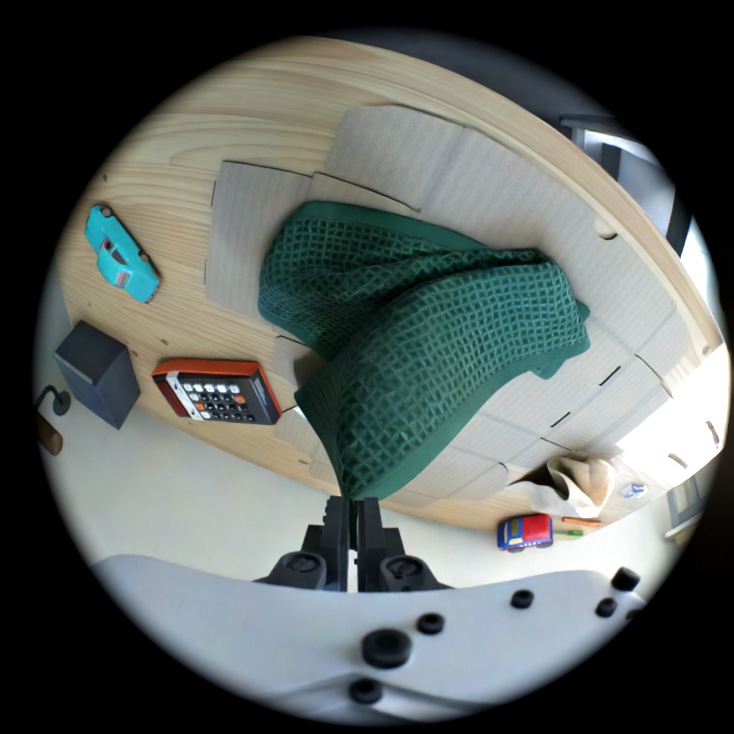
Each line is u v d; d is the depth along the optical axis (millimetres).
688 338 177
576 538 566
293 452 402
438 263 177
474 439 315
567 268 172
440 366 161
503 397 266
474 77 511
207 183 164
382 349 155
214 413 316
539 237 163
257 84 112
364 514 99
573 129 479
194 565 336
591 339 205
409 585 59
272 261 187
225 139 141
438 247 180
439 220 170
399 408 141
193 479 418
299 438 367
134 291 215
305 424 342
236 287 225
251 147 146
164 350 299
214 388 287
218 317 253
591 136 451
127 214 178
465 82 105
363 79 112
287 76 110
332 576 71
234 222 184
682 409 236
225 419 325
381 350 155
